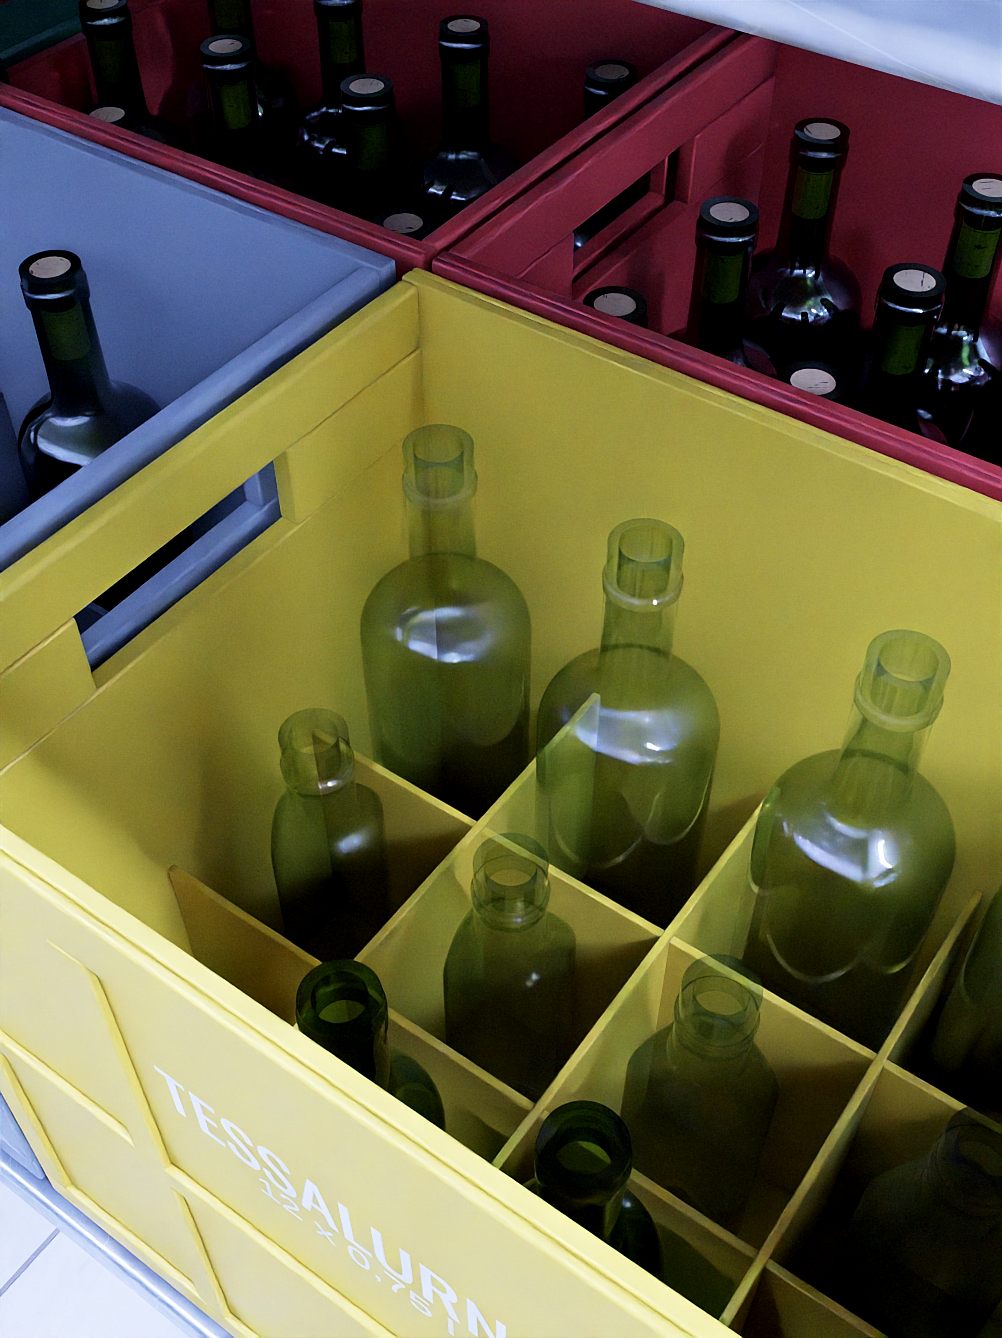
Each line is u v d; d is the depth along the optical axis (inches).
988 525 19.40
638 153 27.03
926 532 20.10
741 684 24.38
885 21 2.53
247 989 25.76
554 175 25.39
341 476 23.64
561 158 25.97
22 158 27.27
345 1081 13.88
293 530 23.20
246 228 24.72
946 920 24.95
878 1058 21.94
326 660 25.81
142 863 23.74
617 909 23.86
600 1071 23.40
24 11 43.65
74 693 20.42
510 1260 13.46
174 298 27.17
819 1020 22.48
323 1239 17.75
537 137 35.27
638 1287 12.56
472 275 23.27
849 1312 19.51
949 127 29.05
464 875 25.18
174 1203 20.97
